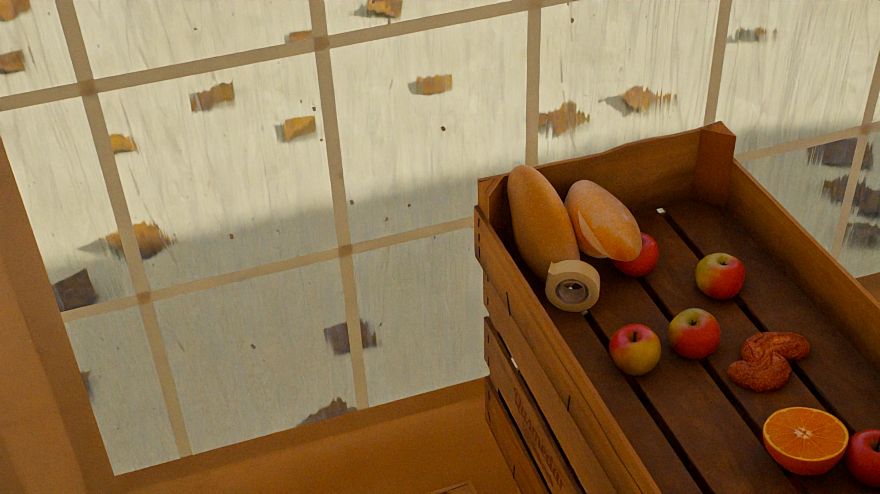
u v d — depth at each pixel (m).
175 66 1.071
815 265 1.155
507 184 1.195
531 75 1.208
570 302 1.175
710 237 1.265
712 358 1.120
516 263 1.243
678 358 1.122
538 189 1.167
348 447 1.471
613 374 1.108
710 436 1.043
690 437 1.043
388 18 1.109
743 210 1.266
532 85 1.216
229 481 1.438
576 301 1.169
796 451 0.983
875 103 1.396
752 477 1.005
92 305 1.205
